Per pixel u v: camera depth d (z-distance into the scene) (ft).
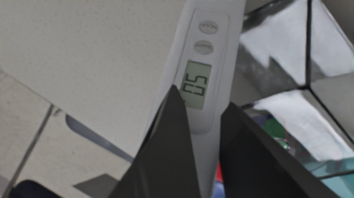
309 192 0.366
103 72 1.128
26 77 1.209
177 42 0.587
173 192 0.285
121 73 1.117
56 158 6.772
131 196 0.263
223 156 0.484
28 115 5.974
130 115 1.251
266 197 0.406
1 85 5.551
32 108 5.820
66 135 6.184
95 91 1.197
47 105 5.696
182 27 0.606
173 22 0.951
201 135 0.491
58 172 7.131
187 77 0.545
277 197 0.393
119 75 1.124
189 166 0.325
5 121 6.216
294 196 0.374
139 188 0.274
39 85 1.226
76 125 3.143
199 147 0.481
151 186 0.282
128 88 1.158
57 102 1.273
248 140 0.446
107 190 7.288
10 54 1.145
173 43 0.594
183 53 0.566
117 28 0.998
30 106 5.793
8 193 2.857
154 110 0.516
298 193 0.370
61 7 0.982
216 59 0.564
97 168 6.761
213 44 0.581
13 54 1.143
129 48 1.041
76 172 7.005
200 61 0.561
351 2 0.826
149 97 1.170
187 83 0.539
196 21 0.608
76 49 1.080
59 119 5.898
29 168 7.227
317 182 0.391
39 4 0.988
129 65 1.087
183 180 0.304
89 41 1.049
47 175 7.297
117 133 1.338
